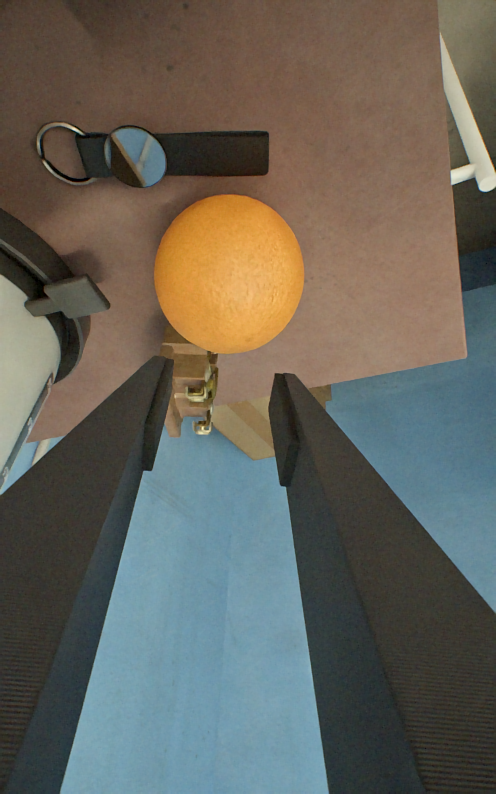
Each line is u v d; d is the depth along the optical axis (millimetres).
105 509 56
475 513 973
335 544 59
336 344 340
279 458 94
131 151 222
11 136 227
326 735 54
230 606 1090
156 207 255
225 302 209
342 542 57
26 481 59
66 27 189
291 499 87
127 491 71
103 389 410
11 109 217
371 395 1224
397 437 1133
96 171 233
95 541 51
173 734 831
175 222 222
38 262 269
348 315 314
